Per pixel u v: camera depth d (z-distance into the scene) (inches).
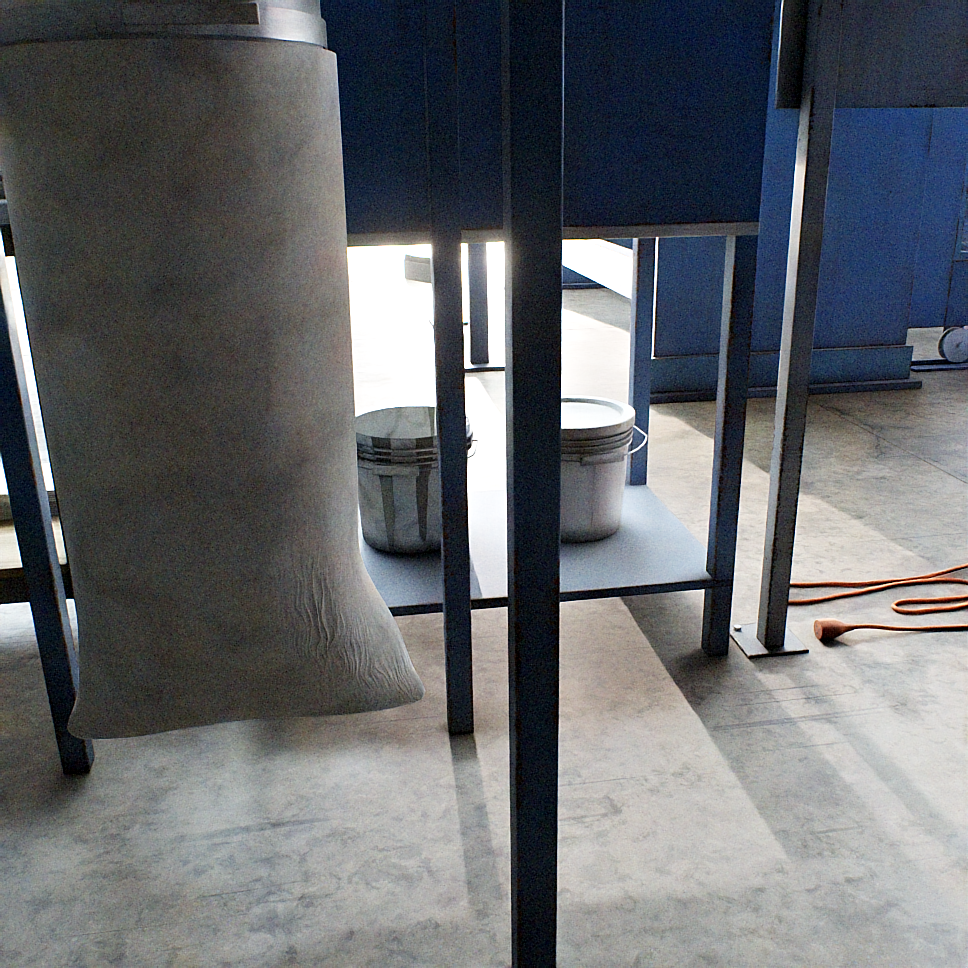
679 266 134.19
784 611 69.86
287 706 43.22
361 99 54.17
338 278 37.78
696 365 138.55
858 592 79.09
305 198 35.13
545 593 32.49
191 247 33.08
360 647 43.01
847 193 134.57
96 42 30.60
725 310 62.63
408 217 56.69
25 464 51.62
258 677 40.88
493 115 55.57
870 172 134.10
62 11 30.74
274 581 38.24
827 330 140.84
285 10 33.29
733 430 64.51
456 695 60.52
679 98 56.90
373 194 55.95
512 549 32.17
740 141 58.30
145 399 34.70
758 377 140.68
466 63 54.43
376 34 53.20
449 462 55.41
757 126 58.16
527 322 29.35
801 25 58.15
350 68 53.56
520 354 29.65
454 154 49.93
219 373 34.76
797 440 65.51
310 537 38.58
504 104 28.12
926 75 60.34
